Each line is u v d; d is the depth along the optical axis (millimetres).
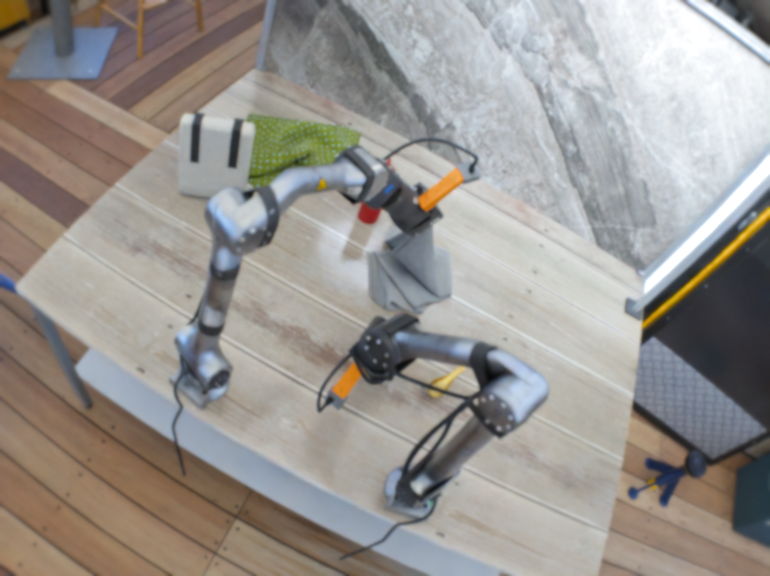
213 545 1450
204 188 1225
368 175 783
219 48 2776
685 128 1232
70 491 1374
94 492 1404
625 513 1939
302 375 1087
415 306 1244
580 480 1144
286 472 1443
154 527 1416
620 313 1491
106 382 1402
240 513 1536
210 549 1443
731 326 1705
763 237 1441
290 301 1176
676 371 1971
